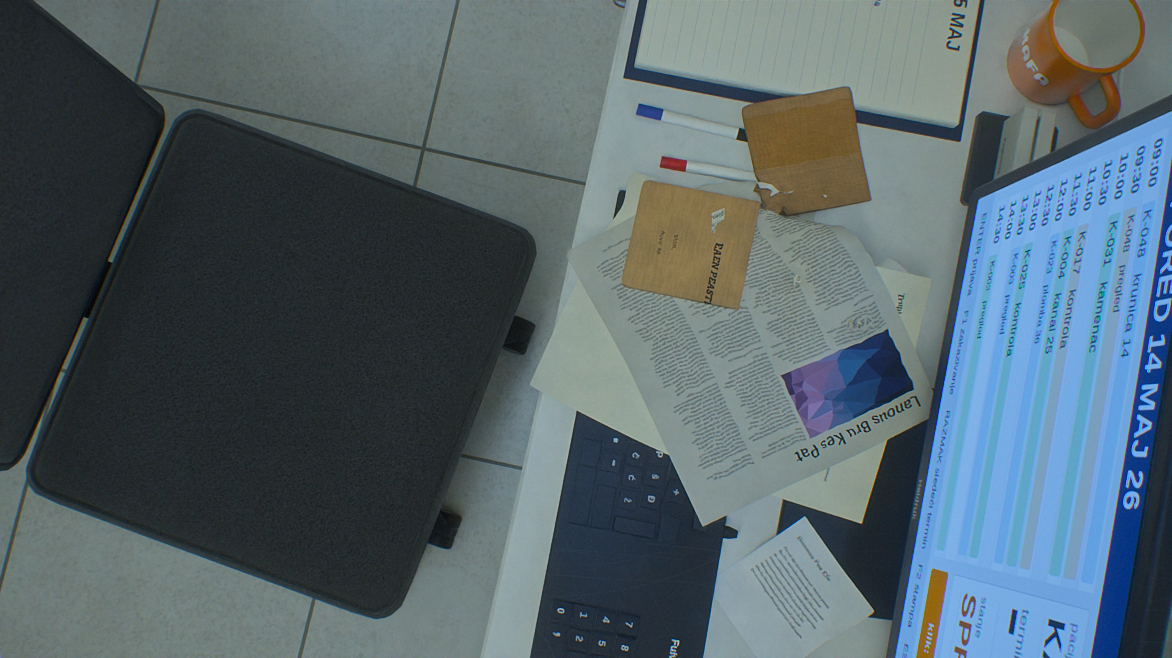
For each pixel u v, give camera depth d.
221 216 1.275
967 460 0.802
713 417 0.959
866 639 0.961
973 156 0.995
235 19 1.780
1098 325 0.674
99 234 1.201
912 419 0.964
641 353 0.967
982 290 0.841
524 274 1.285
